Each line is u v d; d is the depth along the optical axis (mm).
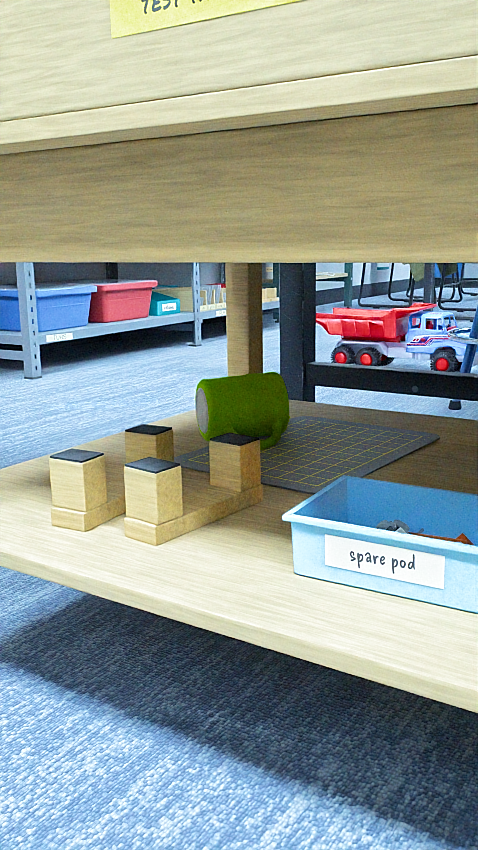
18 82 518
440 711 740
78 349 3292
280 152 467
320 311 4818
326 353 3056
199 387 1005
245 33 422
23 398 2271
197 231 511
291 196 469
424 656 490
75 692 782
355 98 396
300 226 470
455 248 422
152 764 672
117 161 535
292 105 415
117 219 545
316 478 848
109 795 636
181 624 917
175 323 3387
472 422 1103
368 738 702
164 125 462
